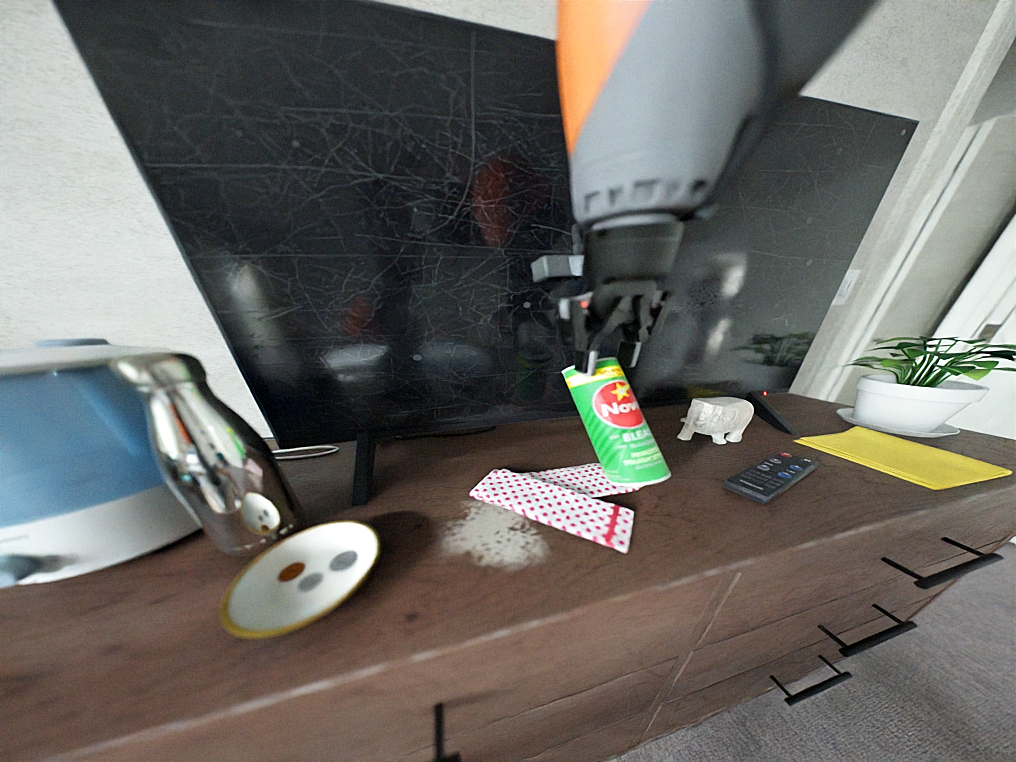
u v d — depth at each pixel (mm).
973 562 335
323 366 341
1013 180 1086
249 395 500
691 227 376
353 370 351
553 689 271
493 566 246
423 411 400
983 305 1016
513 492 331
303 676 173
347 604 216
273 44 225
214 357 461
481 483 359
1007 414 997
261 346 316
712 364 496
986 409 1027
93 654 187
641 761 552
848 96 523
